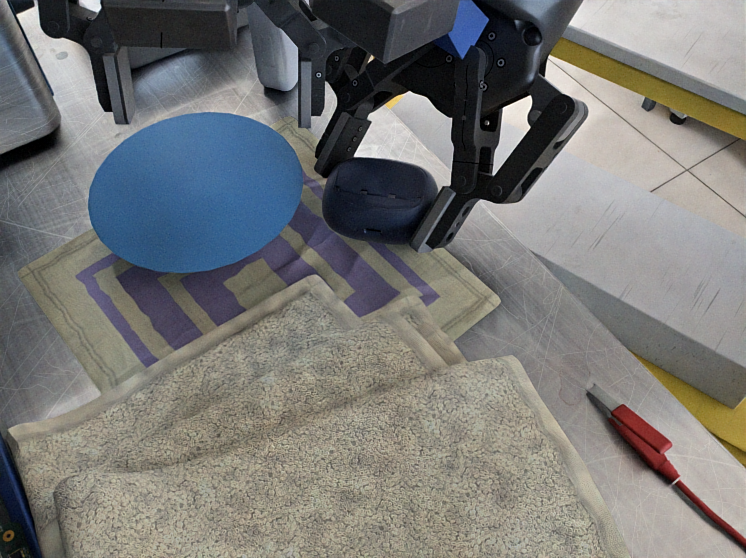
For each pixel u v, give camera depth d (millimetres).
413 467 296
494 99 339
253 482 292
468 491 290
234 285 379
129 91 364
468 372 322
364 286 379
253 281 381
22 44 390
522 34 327
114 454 317
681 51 662
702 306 998
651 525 310
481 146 348
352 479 293
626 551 285
